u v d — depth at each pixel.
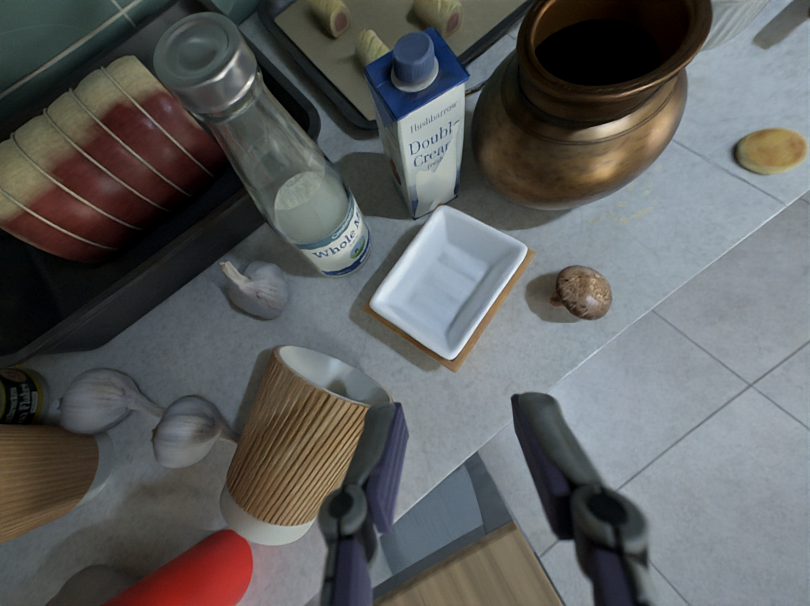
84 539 0.290
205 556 0.233
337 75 0.379
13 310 0.320
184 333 0.329
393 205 0.328
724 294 1.082
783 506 0.929
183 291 0.343
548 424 0.084
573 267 0.253
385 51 0.342
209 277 0.342
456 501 0.826
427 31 0.216
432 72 0.206
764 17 0.312
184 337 0.328
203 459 0.291
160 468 0.295
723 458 0.972
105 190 0.299
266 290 0.281
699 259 0.267
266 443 0.196
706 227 0.272
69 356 0.343
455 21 0.355
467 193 0.317
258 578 0.259
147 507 0.288
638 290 0.268
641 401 1.038
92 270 0.366
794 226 1.104
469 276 0.269
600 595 0.053
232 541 0.256
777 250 1.093
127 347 0.335
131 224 0.331
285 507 0.200
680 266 0.268
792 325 1.033
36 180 0.280
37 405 0.321
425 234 0.261
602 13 0.229
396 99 0.207
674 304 1.097
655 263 0.271
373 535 0.076
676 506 0.960
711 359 1.040
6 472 0.231
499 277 0.242
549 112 0.214
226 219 0.302
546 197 0.243
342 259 0.276
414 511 0.836
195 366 0.317
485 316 0.246
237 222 0.315
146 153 0.301
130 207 0.317
